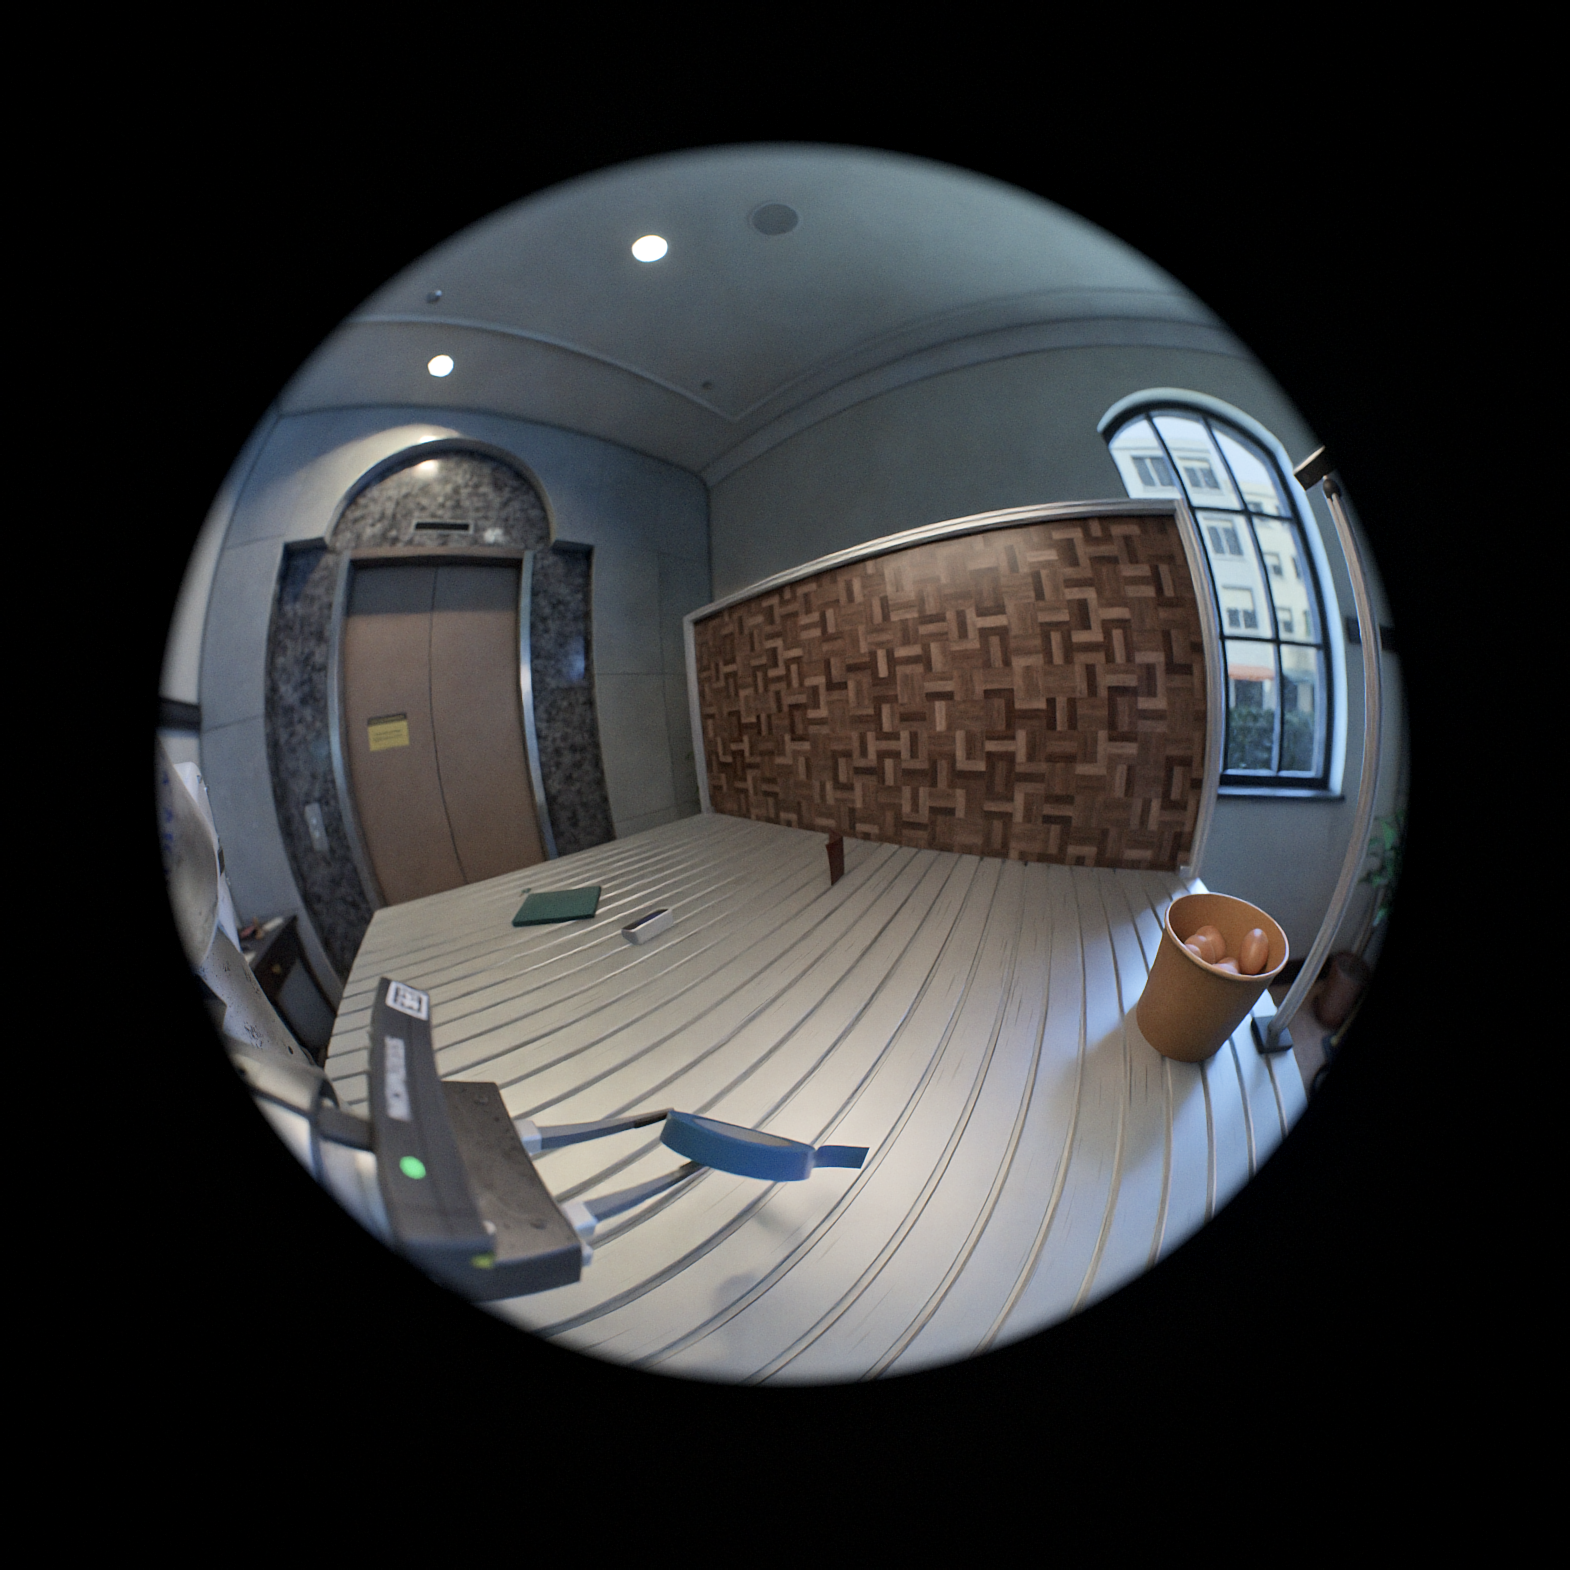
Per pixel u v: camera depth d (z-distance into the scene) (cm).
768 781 118.5
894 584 78.5
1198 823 38.3
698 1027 35.4
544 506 126.1
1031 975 35.1
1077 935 39.4
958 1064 25.3
